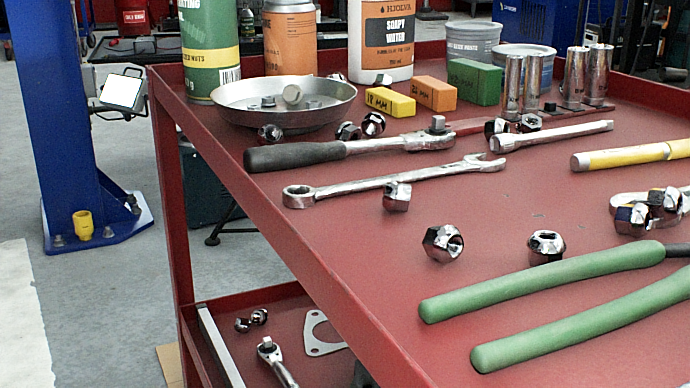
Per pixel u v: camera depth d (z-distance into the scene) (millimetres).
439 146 619
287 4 784
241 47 2838
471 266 422
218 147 551
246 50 2847
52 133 2261
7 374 1699
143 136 3507
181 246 949
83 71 2370
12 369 1718
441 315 361
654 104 749
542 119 709
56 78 2206
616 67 3969
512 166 587
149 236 2421
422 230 470
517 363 329
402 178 545
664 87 733
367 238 459
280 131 620
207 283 2111
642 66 4141
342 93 727
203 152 611
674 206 451
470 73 775
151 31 6630
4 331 1874
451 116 732
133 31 6109
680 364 330
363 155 616
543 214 494
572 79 716
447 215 493
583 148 631
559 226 475
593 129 664
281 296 1046
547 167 585
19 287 2095
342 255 437
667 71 3577
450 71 805
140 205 2633
